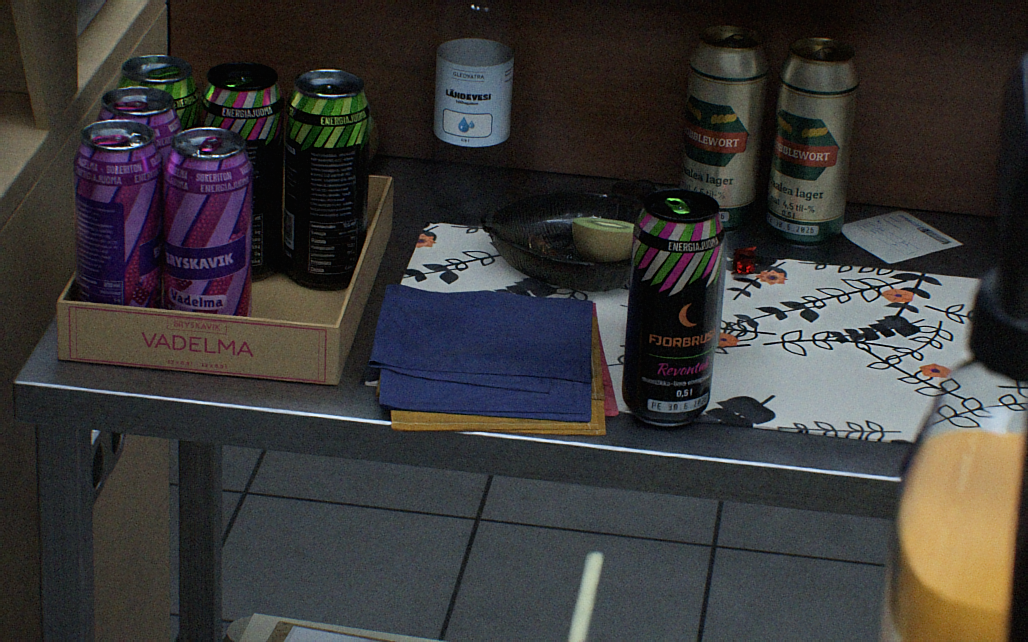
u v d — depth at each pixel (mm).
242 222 2154
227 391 2163
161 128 2197
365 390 2176
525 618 3488
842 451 2129
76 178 2148
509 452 2129
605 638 3458
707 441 2132
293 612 3474
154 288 2188
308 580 3540
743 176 2432
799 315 2321
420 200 2489
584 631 3469
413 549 3617
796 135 2394
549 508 3725
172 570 3544
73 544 2234
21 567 2512
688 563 3621
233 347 2172
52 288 2515
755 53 2392
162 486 3030
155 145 2154
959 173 2504
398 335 2218
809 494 2111
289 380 2181
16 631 2518
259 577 3540
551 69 2513
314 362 2172
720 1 2465
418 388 2161
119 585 2884
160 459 3007
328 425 2140
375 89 2543
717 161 2421
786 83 2385
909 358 2263
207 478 2709
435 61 2524
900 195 2520
